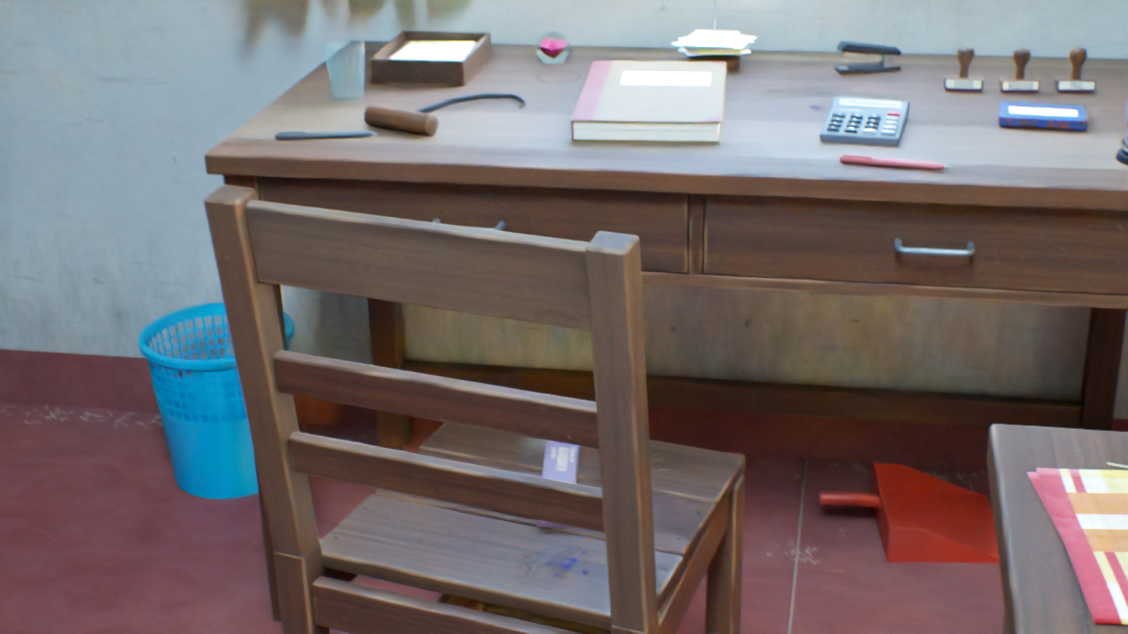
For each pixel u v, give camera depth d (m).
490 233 1.446
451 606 1.715
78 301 3.055
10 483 2.875
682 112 2.160
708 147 2.113
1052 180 1.958
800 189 2.000
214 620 2.459
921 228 2.014
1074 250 1.989
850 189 1.988
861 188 1.985
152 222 2.956
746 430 2.899
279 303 2.270
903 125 2.152
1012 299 2.031
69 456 2.966
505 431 1.547
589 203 2.084
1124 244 1.974
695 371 2.870
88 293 3.044
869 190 1.984
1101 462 1.012
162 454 2.965
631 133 2.141
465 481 1.601
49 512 2.776
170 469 2.911
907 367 2.791
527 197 2.097
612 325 1.422
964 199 1.966
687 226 2.073
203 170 2.893
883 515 2.606
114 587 2.551
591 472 1.940
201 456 2.768
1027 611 0.861
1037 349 2.733
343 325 2.968
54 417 3.115
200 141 2.871
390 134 2.200
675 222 2.073
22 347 3.121
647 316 2.845
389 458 1.627
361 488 2.830
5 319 3.103
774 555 2.596
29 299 3.074
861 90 2.356
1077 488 0.975
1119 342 2.617
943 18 2.541
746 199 2.042
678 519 1.834
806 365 2.825
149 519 2.746
